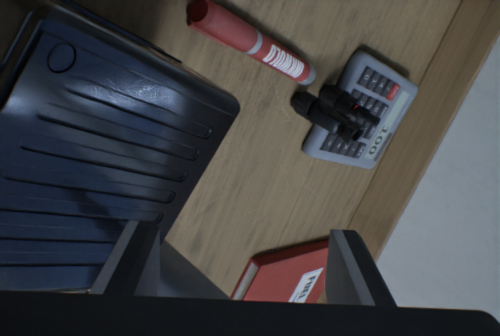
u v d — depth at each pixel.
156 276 0.162
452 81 0.604
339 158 0.526
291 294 0.631
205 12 0.292
